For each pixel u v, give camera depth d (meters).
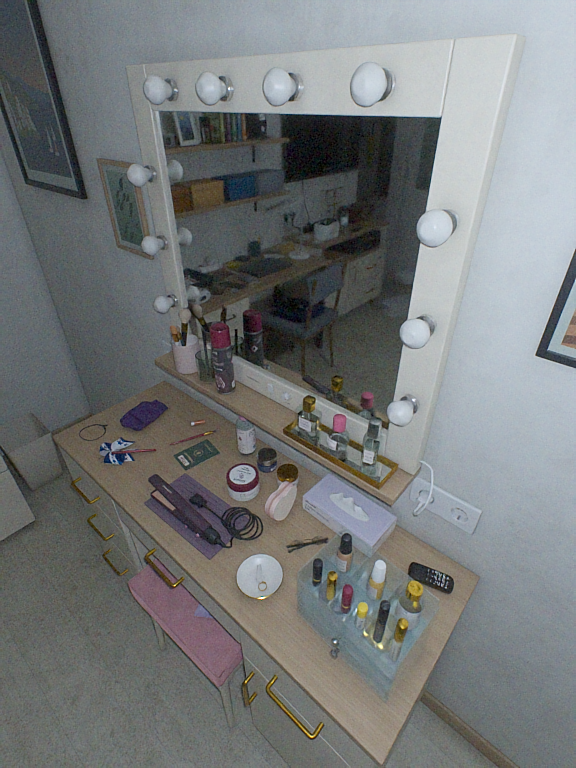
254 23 0.782
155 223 1.198
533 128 0.576
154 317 1.542
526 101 0.568
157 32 0.947
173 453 1.356
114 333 1.855
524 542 0.881
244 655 1.024
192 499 1.178
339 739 0.821
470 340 0.768
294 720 0.851
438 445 0.922
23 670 1.513
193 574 1.011
